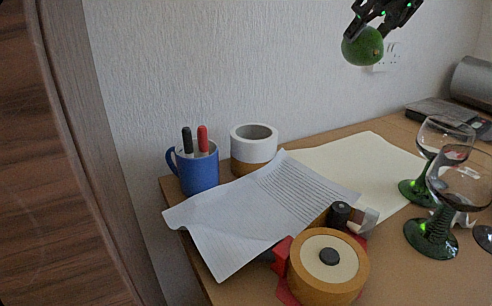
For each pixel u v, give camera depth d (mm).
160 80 477
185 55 479
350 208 377
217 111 570
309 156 584
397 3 328
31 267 107
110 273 134
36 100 82
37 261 108
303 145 670
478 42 1116
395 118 858
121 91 450
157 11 418
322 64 663
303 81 657
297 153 585
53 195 100
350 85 759
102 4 372
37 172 92
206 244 336
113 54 415
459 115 776
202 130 425
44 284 115
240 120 613
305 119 727
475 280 311
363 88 797
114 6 382
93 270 127
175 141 552
